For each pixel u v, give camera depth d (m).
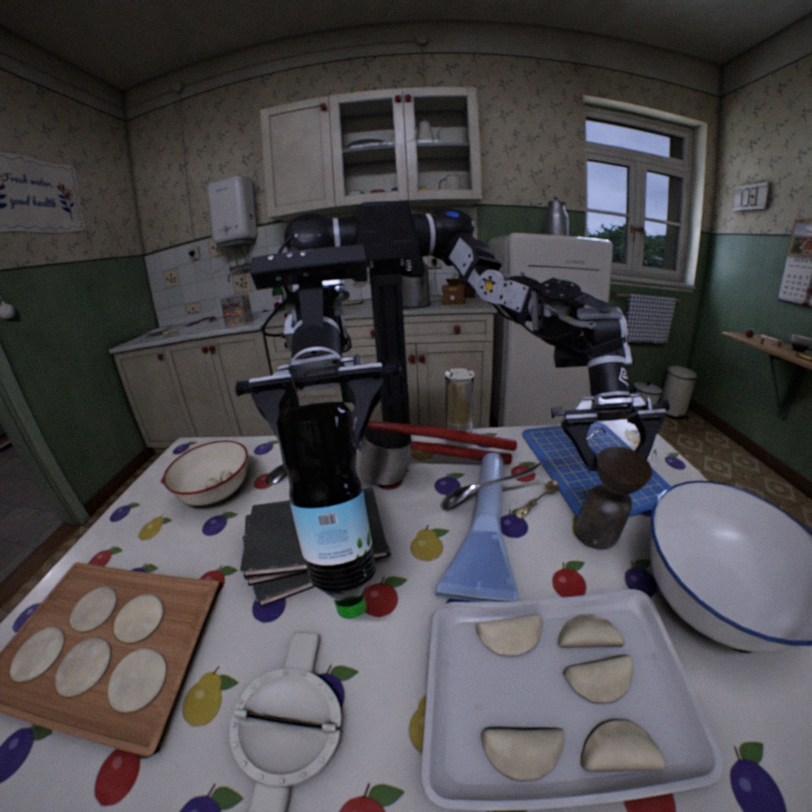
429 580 0.390
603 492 0.392
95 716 0.190
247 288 2.063
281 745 0.204
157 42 1.074
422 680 0.271
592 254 1.427
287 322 0.362
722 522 0.352
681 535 0.369
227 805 0.155
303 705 0.241
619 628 0.288
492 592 0.349
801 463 1.238
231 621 0.326
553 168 1.700
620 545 0.398
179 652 0.273
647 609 0.293
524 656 0.282
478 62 1.406
